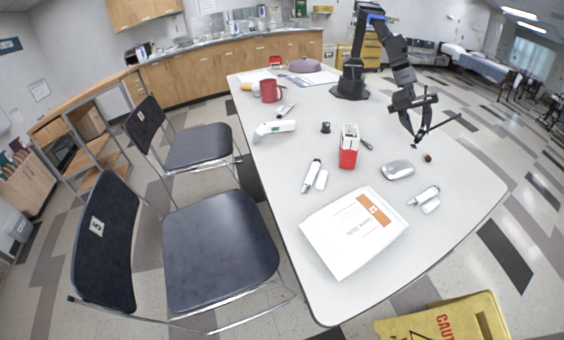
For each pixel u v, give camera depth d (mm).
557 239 729
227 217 779
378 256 338
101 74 2269
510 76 2421
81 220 366
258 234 730
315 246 347
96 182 475
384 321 703
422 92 2860
